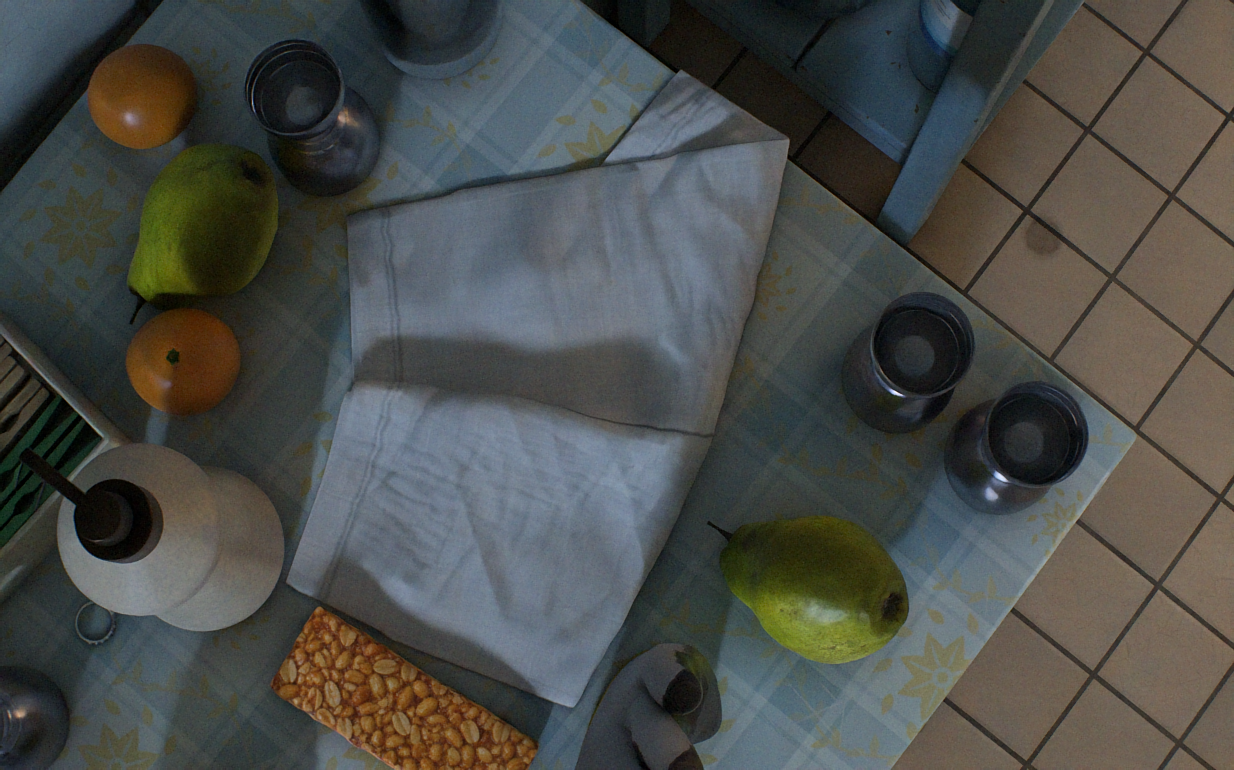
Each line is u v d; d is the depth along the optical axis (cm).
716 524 81.6
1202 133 165.2
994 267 163.2
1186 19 167.0
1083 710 156.7
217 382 79.0
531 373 81.7
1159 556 158.9
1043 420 76.1
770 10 154.7
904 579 81.1
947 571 81.2
